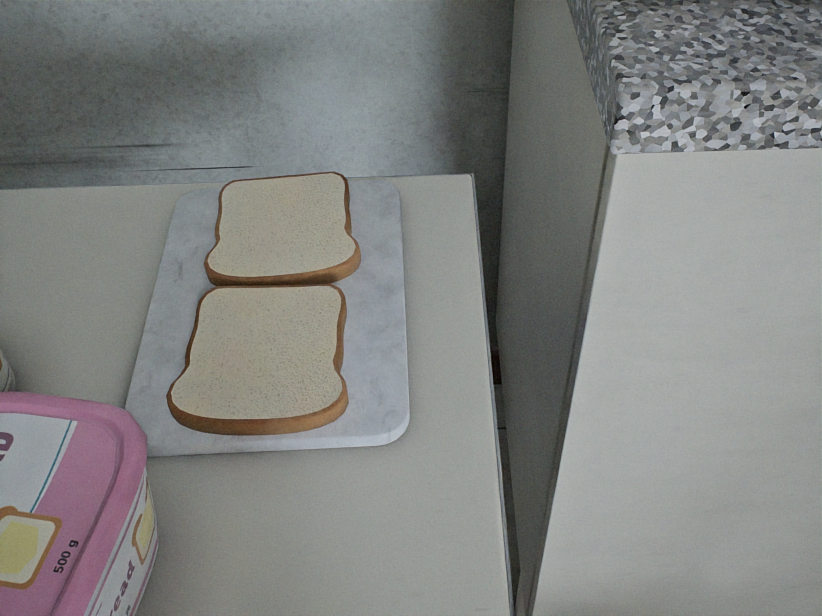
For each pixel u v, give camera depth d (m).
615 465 0.685
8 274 0.547
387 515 0.415
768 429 0.647
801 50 0.404
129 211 0.587
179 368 0.472
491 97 1.000
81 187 0.609
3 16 0.917
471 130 1.035
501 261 1.164
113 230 0.574
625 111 0.395
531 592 0.921
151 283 0.536
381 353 0.474
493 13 0.919
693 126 0.402
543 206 0.727
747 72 0.392
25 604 0.309
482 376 0.473
